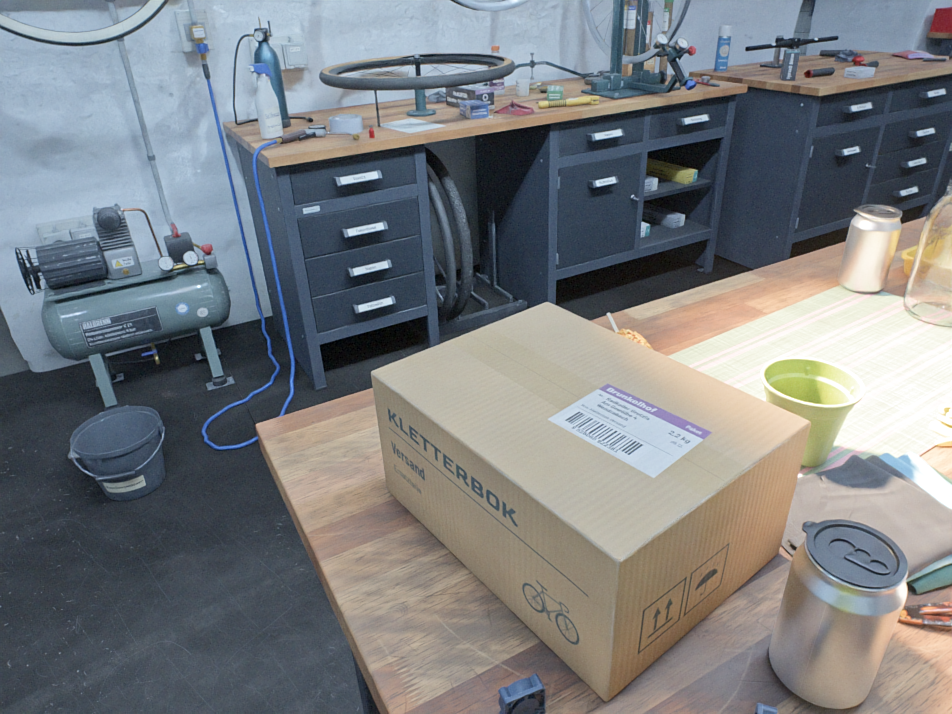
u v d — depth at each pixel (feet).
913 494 1.967
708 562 1.600
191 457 6.955
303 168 6.809
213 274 7.828
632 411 1.767
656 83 9.222
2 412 7.849
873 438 2.353
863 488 2.033
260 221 8.178
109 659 4.900
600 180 8.585
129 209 7.374
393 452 2.071
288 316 8.255
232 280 9.325
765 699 1.547
